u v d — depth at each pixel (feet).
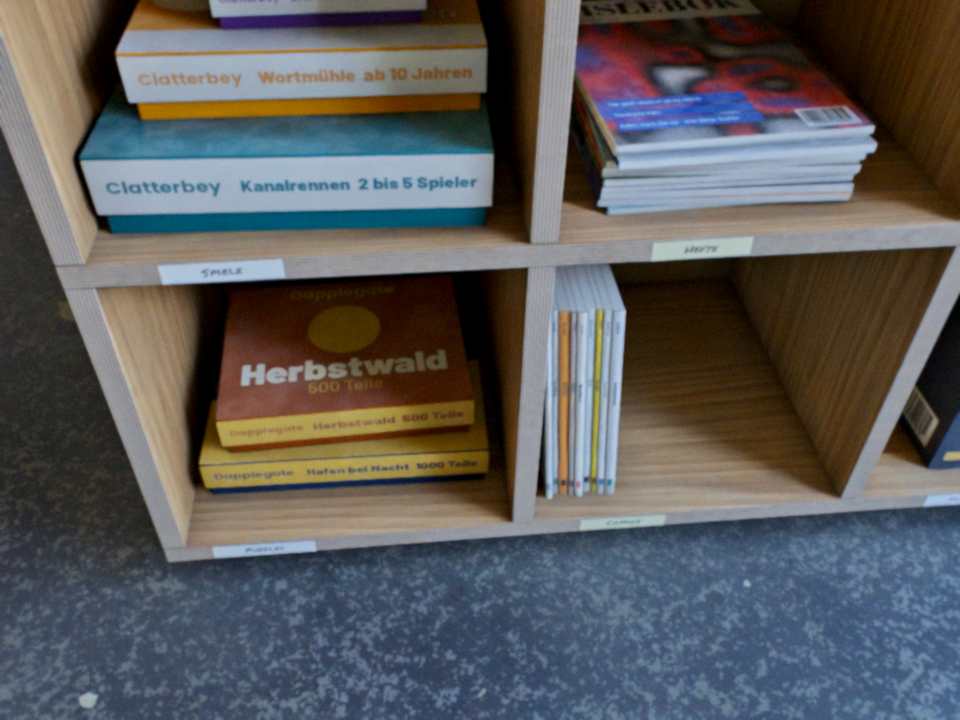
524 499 2.999
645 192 2.378
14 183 5.046
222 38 2.202
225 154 2.147
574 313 2.591
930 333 2.656
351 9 2.231
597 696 2.873
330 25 2.265
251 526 3.052
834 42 3.040
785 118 2.358
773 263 3.624
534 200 2.199
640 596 3.145
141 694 2.858
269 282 3.877
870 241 2.391
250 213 2.274
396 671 2.925
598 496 3.170
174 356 2.979
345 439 3.086
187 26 2.250
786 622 3.080
